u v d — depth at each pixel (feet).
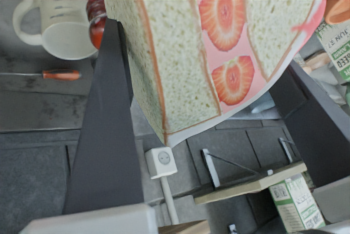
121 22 0.240
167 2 0.181
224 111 0.271
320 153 0.264
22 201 1.455
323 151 0.260
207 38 0.210
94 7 0.798
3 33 1.183
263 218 2.845
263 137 3.749
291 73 0.296
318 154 0.266
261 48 0.240
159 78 0.215
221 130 3.147
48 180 1.595
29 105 1.663
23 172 1.525
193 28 0.199
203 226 1.234
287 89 0.298
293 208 2.073
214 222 2.341
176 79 0.223
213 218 2.355
